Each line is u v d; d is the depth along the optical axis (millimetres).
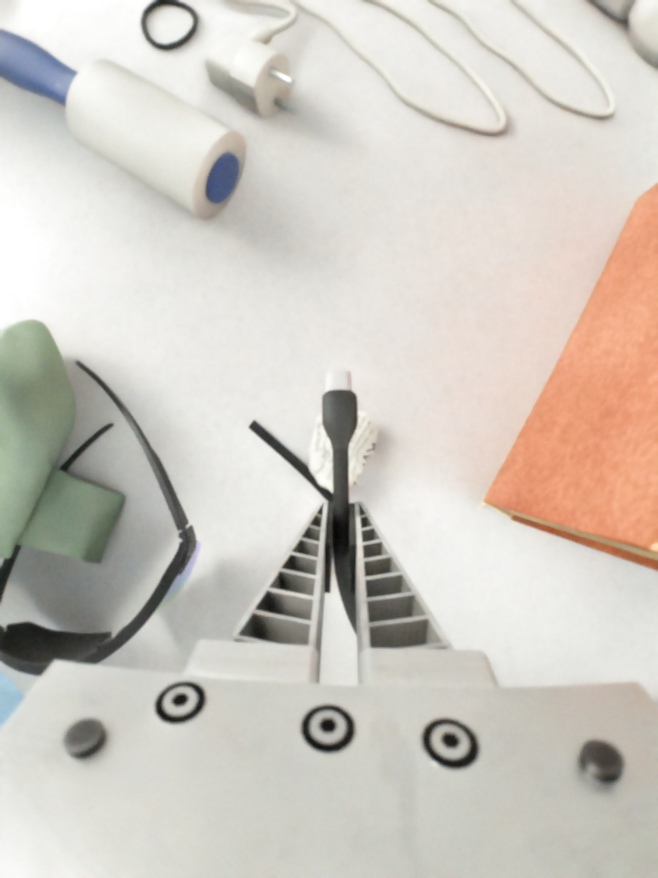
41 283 276
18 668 211
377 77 276
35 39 284
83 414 271
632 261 226
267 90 253
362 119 275
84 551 247
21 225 278
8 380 214
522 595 261
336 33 278
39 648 233
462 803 50
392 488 266
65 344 273
